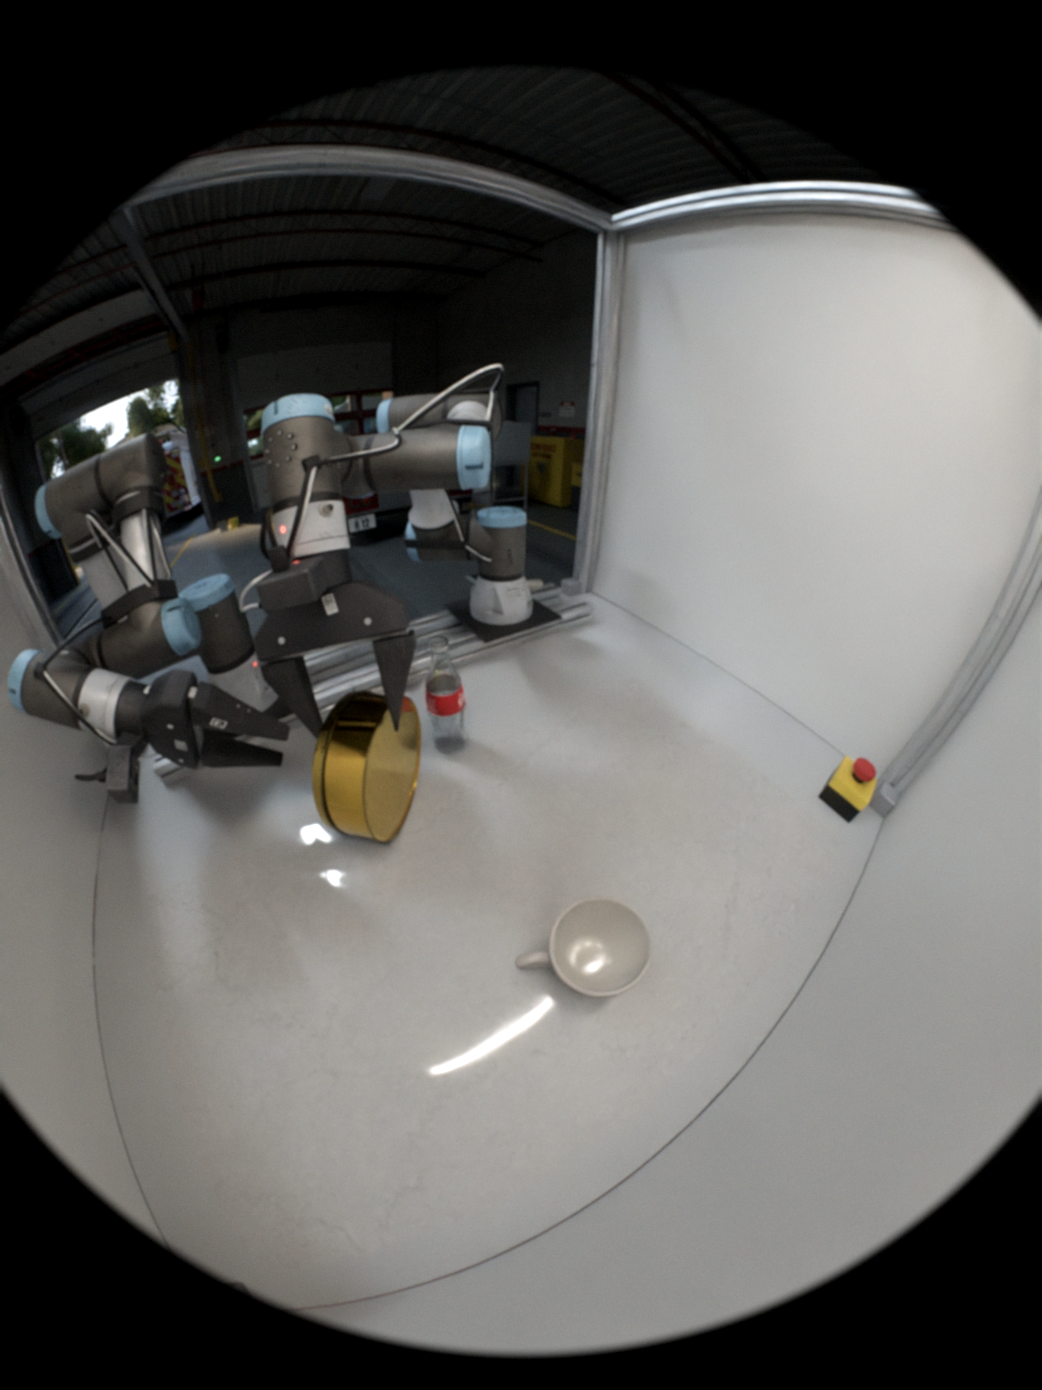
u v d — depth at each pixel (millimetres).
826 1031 172
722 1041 247
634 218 308
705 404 496
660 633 810
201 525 6653
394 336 5975
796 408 378
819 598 492
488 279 4454
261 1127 156
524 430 4344
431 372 7067
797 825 433
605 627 816
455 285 4961
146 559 259
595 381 613
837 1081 113
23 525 2784
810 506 441
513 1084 229
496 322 4972
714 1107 191
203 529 6156
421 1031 261
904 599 369
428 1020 270
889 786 433
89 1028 142
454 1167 165
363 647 662
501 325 4931
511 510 630
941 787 280
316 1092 199
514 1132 194
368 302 5000
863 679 468
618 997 292
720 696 646
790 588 530
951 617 312
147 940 261
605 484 772
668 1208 96
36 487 2732
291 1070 209
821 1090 117
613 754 533
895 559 360
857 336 235
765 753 539
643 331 495
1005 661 227
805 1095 125
